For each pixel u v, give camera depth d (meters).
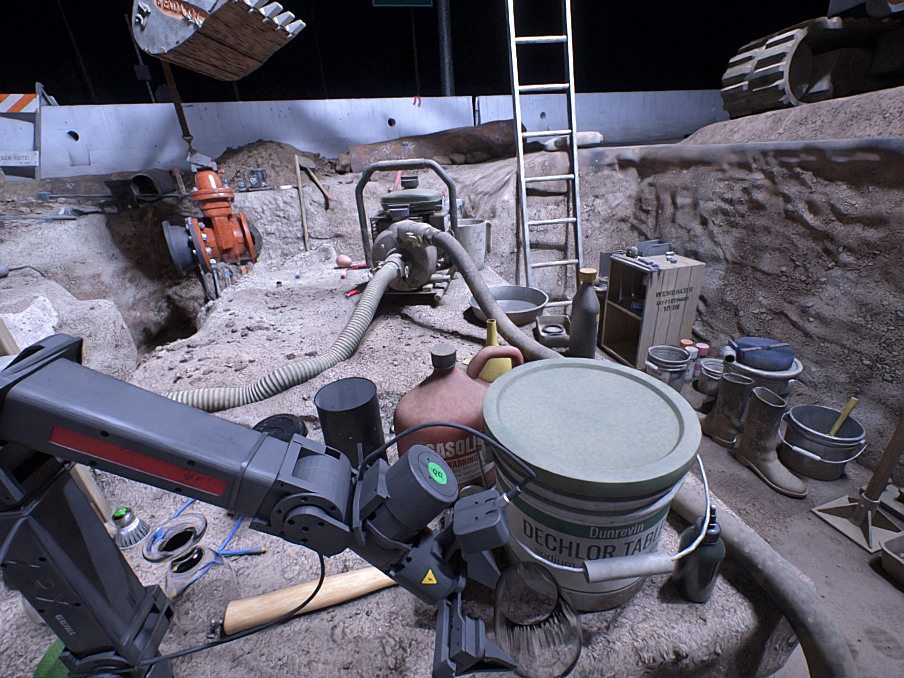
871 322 1.767
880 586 1.331
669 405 0.509
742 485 1.746
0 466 0.292
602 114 7.014
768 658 0.532
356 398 0.721
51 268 2.956
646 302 2.394
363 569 0.561
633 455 0.434
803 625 0.466
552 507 0.438
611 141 7.052
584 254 3.258
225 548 0.634
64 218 3.021
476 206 3.509
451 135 5.028
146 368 0.928
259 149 4.998
